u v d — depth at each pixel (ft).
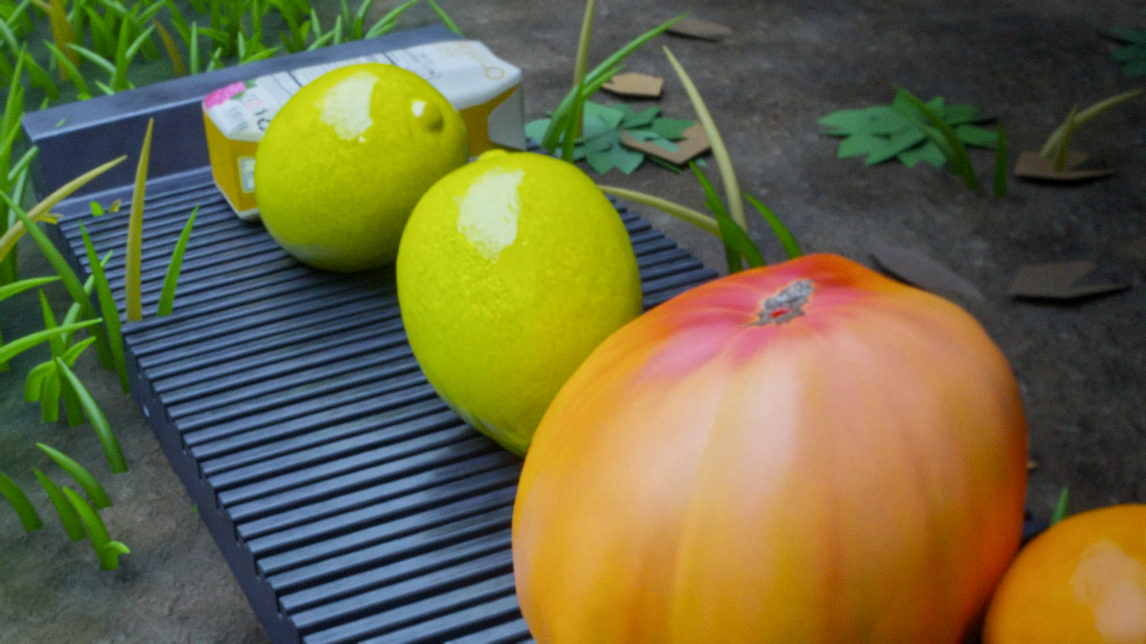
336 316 1.591
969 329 0.945
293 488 1.352
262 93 1.760
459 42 1.849
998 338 1.578
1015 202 1.839
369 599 1.209
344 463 1.366
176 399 1.489
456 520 1.290
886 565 0.877
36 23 2.825
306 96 1.555
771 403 0.885
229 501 1.339
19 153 2.285
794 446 0.872
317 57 2.009
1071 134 1.998
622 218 1.709
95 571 1.408
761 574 0.875
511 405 1.276
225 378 1.509
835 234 1.806
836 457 0.870
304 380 1.491
